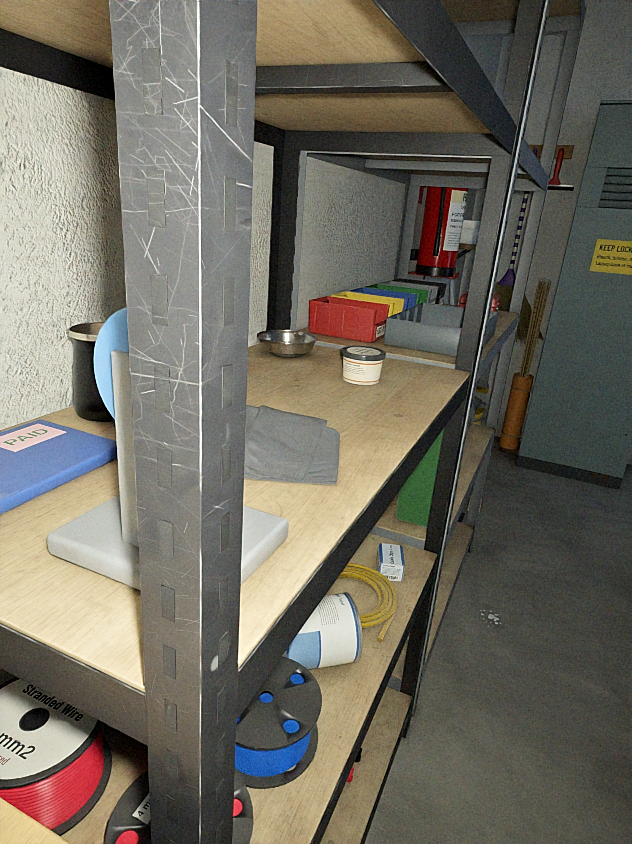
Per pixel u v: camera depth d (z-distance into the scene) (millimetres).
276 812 668
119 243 759
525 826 1190
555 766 1327
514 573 2047
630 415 2670
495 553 2162
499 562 2106
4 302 624
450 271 2043
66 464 542
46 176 638
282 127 1035
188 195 205
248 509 471
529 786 1274
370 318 1217
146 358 237
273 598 399
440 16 417
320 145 1050
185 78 191
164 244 215
